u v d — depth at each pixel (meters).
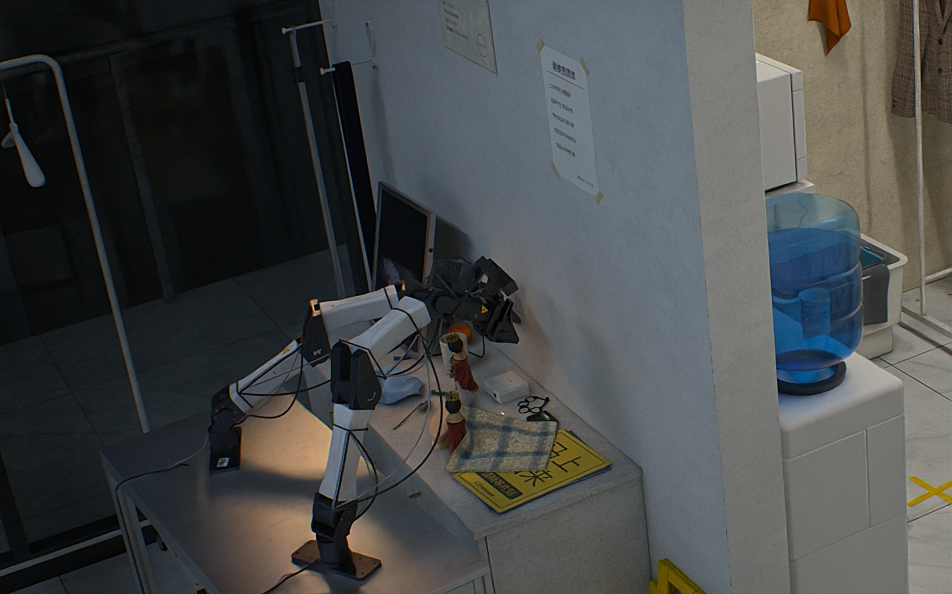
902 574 3.939
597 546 3.837
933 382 5.715
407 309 3.529
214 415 3.921
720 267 3.296
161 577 4.978
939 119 5.722
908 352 5.920
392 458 4.051
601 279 3.709
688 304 3.379
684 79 3.121
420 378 4.281
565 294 3.909
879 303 5.719
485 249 4.273
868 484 3.779
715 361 3.369
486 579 3.505
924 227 6.295
